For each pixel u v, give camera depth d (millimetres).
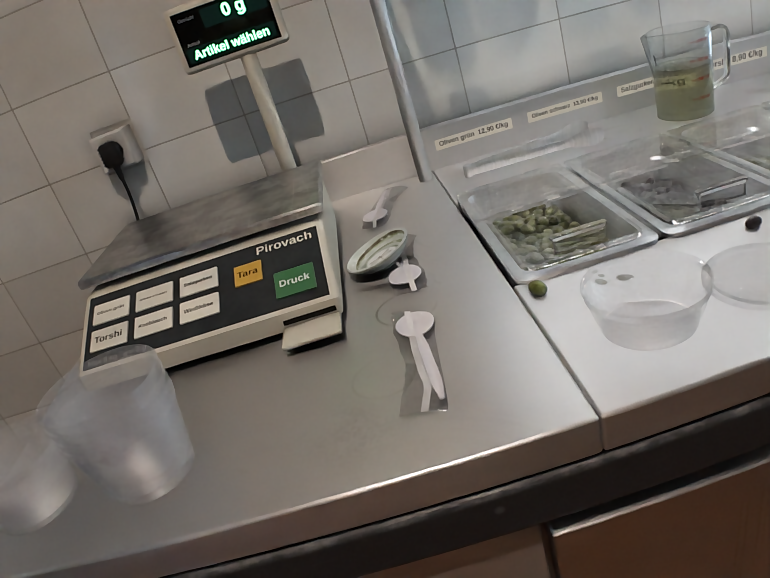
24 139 1009
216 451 540
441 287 697
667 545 526
